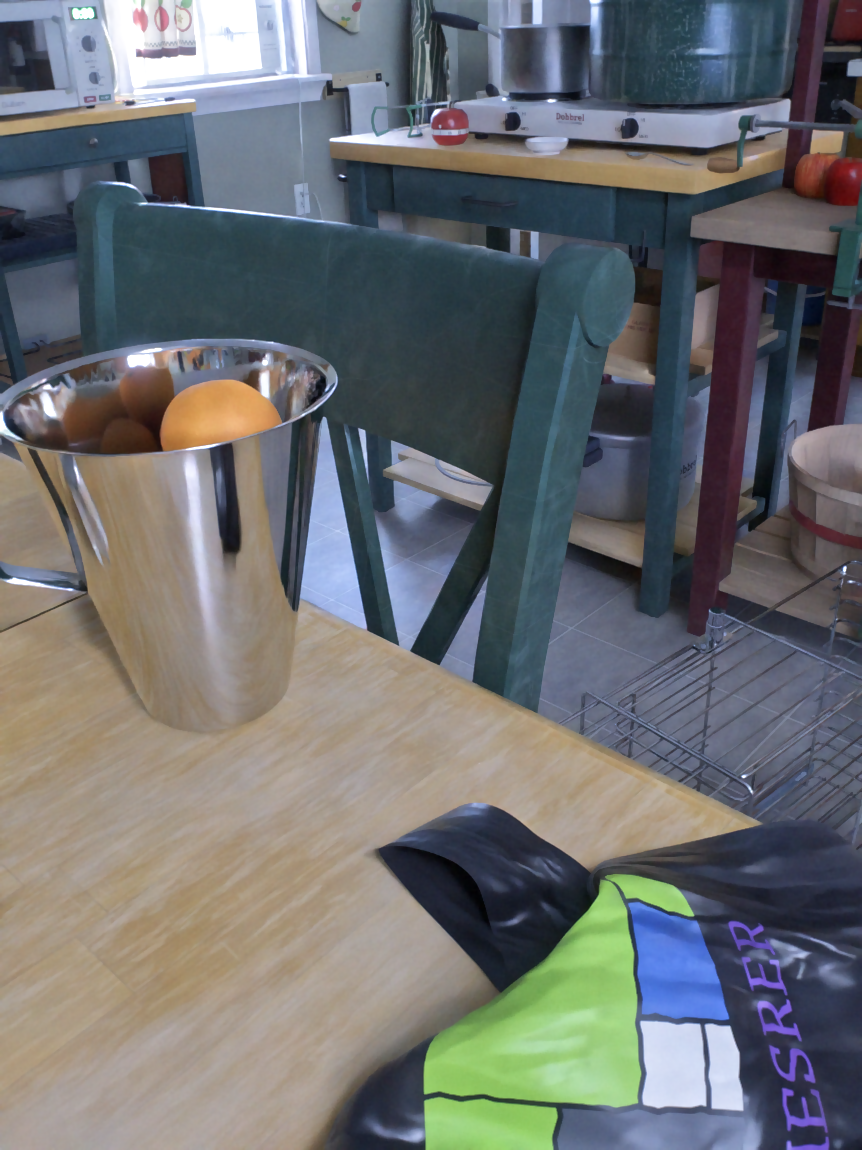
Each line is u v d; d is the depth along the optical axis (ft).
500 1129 1.167
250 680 1.890
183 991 1.441
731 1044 1.203
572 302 1.844
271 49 12.710
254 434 1.565
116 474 1.558
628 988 1.194
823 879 1.550
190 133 10.391
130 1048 1.365
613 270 1.866
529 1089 1.156
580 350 1.887
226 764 1.865
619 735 5.851
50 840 1.711
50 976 1.471
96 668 2.148
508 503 2.025
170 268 2.679
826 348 6.913
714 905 1.362
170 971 1.471
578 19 10.915
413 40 13.882
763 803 5.179
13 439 1.585
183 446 1.611
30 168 9.321
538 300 1.889
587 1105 1.155
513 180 6.290
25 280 11.164
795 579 6.450
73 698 2.058
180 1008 1.417
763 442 7.526
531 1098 1.157
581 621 6.911
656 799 1.746
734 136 5.893
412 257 2.206
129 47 11.629
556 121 6.313
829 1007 1.308
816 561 6.315
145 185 11.861
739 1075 1.187
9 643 2.244
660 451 6.348
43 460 1.595
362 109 13.440
